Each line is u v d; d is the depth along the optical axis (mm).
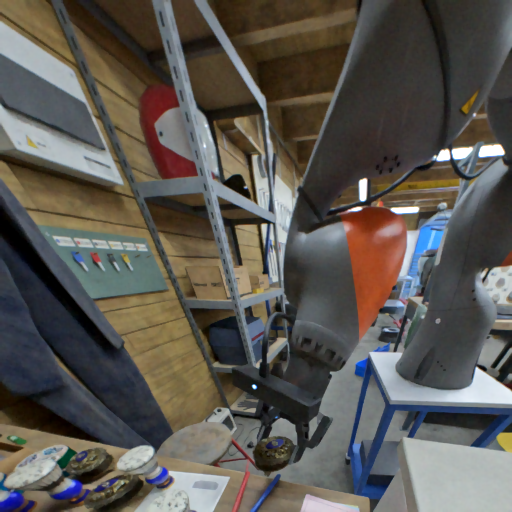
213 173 857
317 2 965
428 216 4938
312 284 221
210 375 1384
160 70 809
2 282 445
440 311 460
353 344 253
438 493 202
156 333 962
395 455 953
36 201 564
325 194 212
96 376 720
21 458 394
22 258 492
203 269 954
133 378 817
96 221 695
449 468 227
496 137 264
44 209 580
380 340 3362
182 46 726
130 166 769
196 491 350
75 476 376
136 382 832
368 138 173
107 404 787
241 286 1128
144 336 908
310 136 1905
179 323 1080
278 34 1062
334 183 206
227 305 1017
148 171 832
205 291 1026
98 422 712
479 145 940
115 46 680
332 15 983
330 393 1998
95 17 615
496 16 123
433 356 505
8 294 456
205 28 677
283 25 1023
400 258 213
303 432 281
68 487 311
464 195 369
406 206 4227
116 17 646
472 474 221
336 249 199
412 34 127
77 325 618
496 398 489
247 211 1140
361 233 195
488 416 1685
